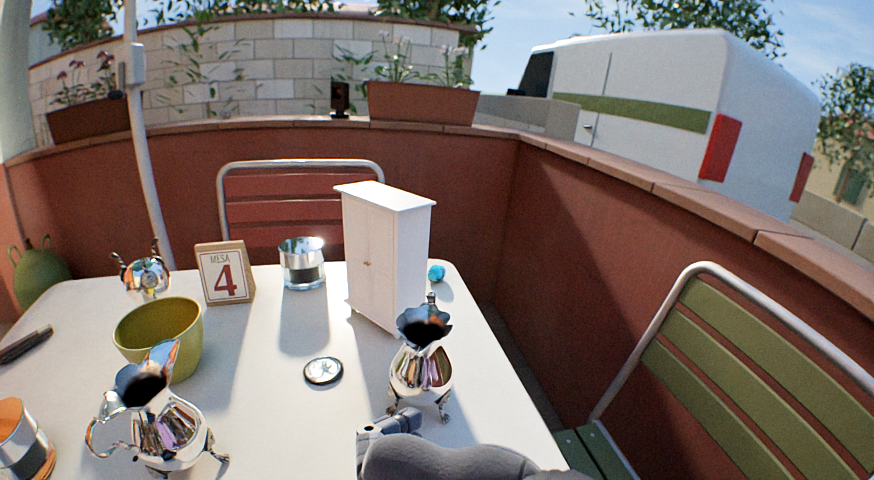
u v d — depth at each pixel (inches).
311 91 125.05
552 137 60.89
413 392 12.05
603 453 26.12
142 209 48.81
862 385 11.88
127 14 22.13
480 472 5.48
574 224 45.58
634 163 42.93
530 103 74.70
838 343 16.04
